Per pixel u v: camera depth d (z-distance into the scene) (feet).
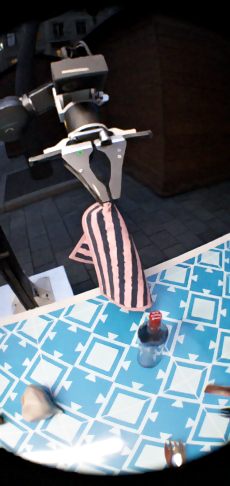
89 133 0.826
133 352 1.075
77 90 0.739
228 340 1.022
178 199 7.489
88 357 1.072
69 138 0.829
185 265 1.541
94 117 0.823
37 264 5.571
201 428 0.643
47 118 15.238
